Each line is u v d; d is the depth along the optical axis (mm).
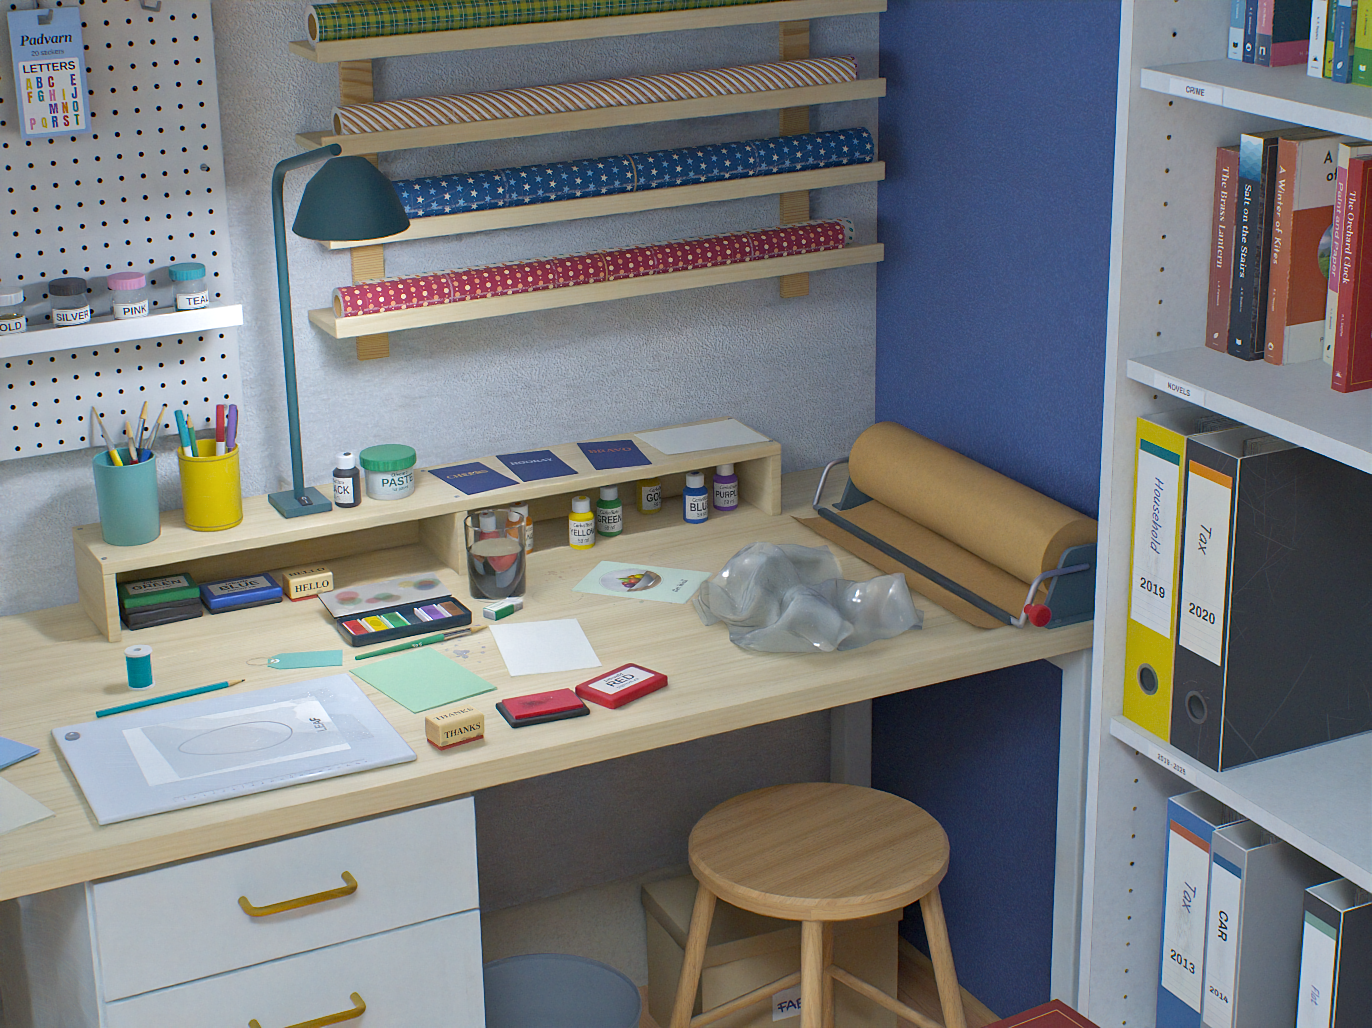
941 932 2964
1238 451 2321
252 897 2444
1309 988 2254
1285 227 2257
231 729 2563
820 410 3379
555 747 2534
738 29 3146
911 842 2934
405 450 2993
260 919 2456
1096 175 2862
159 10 2690
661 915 3322
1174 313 2342
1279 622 2311
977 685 3297
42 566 2928
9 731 2592
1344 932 2204
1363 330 2199
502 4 2892
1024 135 2981
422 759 2507
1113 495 2374
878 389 3403
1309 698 2360
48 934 2626
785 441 3368
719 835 2960
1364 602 2356
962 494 2965
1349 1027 2245
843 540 3095
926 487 3026
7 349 2696
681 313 3231
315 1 2877
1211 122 2294
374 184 2564
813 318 3329
